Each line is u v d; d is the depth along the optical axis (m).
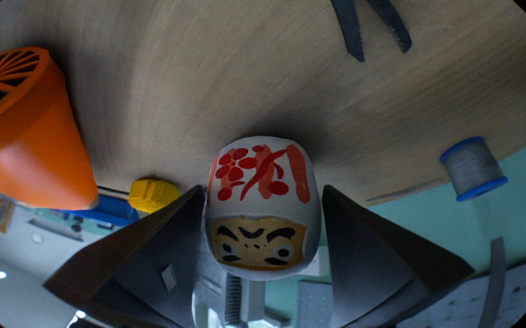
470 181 0.085
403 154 0.125
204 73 0.068
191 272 0.068
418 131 0.095
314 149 0.125
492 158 0.073
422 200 0.240
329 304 0.257
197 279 0.543
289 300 0.361
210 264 0.505
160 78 0.069
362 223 0.053
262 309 0.270
